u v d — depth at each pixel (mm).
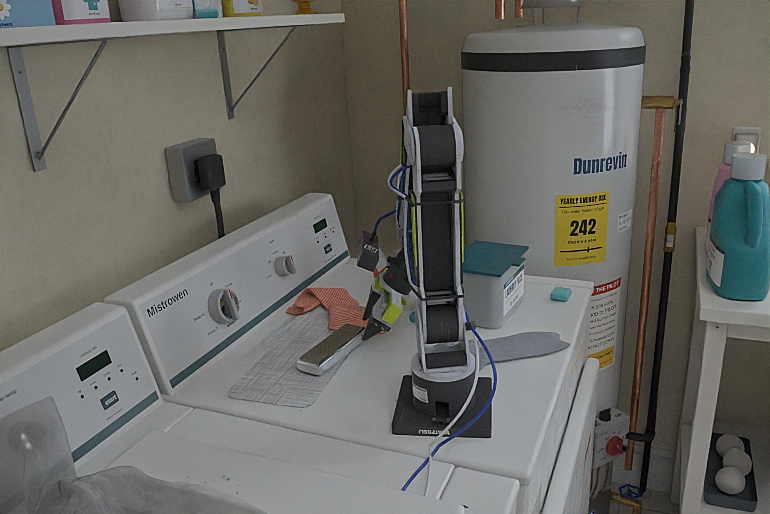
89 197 1176
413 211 886
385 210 2162
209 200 1493
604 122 1414
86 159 1162
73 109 1125
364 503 773
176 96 1361
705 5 1606
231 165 1557
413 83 1977
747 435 1859
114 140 1218
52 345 893
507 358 1109
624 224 1541
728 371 1894
